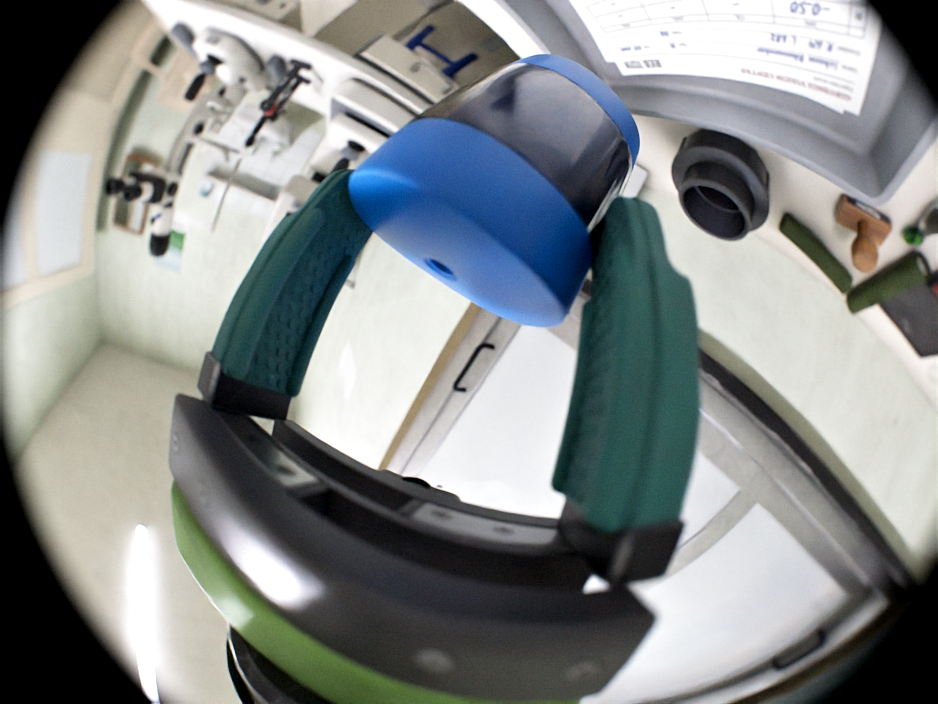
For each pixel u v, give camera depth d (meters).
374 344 0.669
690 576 0.133
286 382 0.051
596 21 0.053
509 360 0.422
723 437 0.178
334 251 0.061
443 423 0.475
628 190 0.243
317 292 0.059
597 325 0.054
